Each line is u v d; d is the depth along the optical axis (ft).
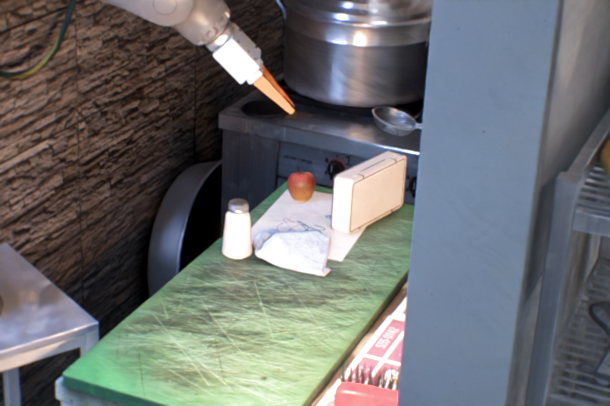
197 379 6.333
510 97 4.297
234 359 6.533
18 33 8.899
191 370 6.410
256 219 8.181
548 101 4.282
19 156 9.243
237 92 12.609
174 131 11.502
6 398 8.726
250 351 6.617
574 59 4.775
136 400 6.173
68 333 7.278
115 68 10.275
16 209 9.350
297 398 6.217
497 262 4.546
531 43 4.196
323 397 6.381
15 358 7.107
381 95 10.518
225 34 7.648
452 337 4.739
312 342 6.738
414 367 4.859
